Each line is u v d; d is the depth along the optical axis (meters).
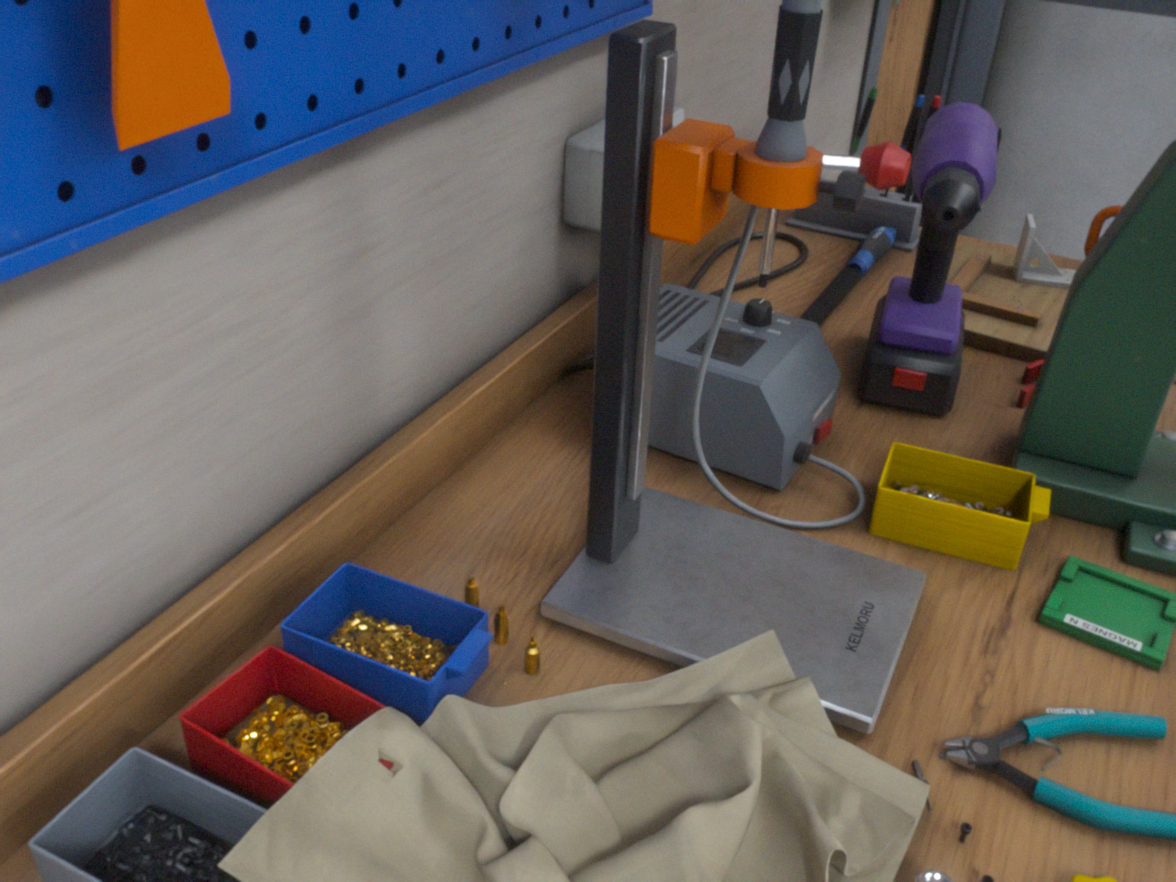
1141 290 0.697
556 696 0.607
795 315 1.021
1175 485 0.756
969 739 0.581
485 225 0.776
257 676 0.580
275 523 0.659
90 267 0.487
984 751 0.573
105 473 0.529
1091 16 2.492
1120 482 0.757
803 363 0.789
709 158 0.529
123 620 0.568
